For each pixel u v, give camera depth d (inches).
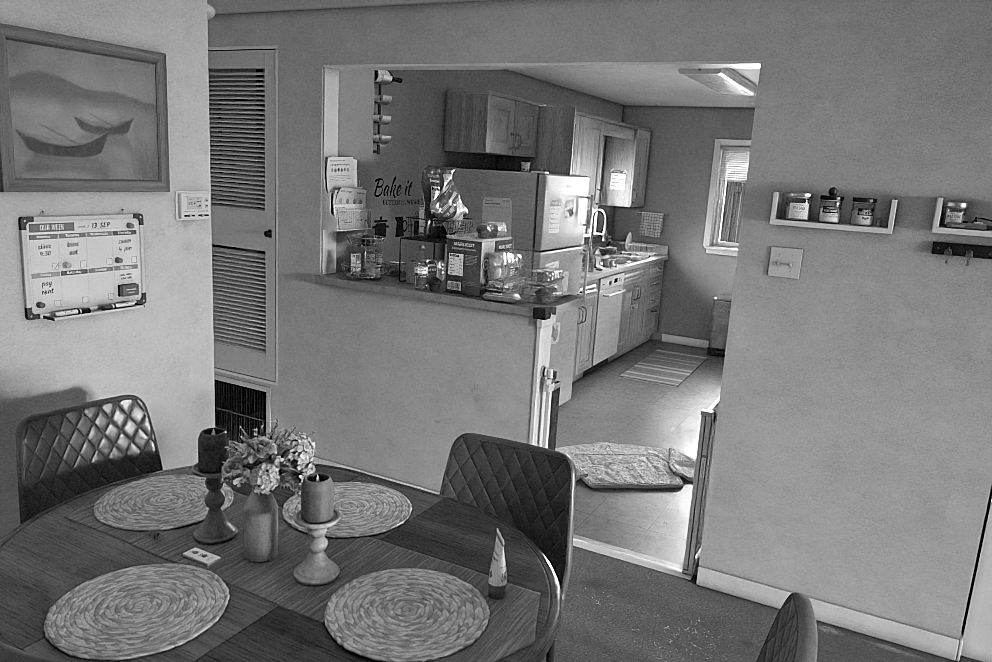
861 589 118.58
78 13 96.47
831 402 116.32
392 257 187.72
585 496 163.80
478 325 143.25
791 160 113.57
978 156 102.67
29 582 66.78
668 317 320.45
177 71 110.45
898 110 106.16
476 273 142.85
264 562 72.35
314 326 162.10
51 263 97.85
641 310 298.85
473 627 63.63
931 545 112.94
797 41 110.68
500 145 201.33
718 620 120.50
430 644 61.03
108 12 99.94
